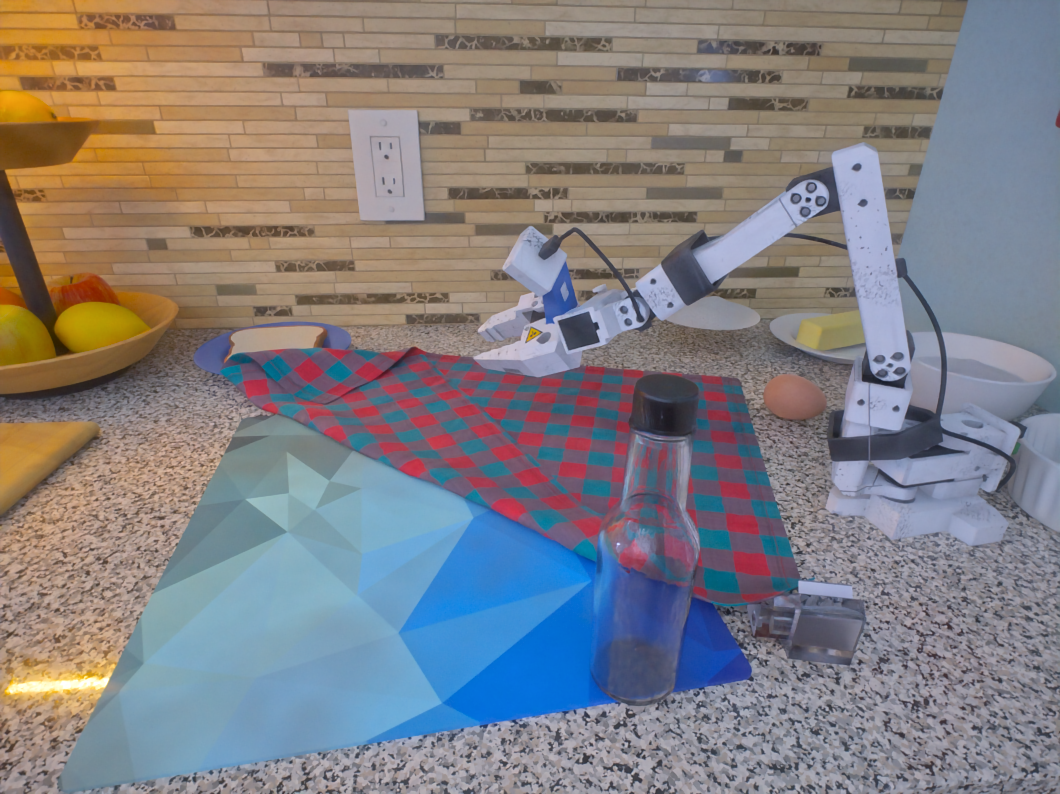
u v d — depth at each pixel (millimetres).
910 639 341
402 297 792
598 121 715
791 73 708
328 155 708
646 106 712
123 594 366
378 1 645
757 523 432
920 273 779
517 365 499
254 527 421
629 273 802
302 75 669
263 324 751
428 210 745
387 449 498
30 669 317
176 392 619
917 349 621
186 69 658
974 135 686
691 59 693
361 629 341
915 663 326
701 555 399
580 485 469
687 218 775
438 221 752
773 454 521
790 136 740
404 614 351
